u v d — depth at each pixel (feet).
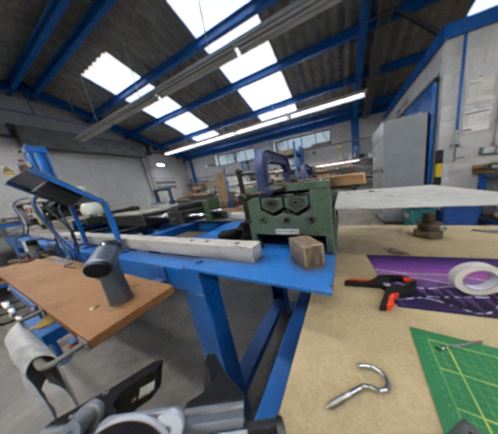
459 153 6.768
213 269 1.307
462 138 6.621
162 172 23.104
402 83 11.670
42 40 8.816
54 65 10.705
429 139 7.237
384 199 1.486
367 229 2.824
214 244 1.471
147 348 3.216
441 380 0.743
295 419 0.681
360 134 15.905
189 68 7.574
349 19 8.513
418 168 7.612
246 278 1.129
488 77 5.929
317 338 1.014
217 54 7.013
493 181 6.588
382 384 0.759
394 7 7.528
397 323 1.048
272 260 1.338
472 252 1.743
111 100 13.901
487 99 6.071
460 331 0.952
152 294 1.241
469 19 5.717
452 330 0.963
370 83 11.405
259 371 2.584
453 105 6.488
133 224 3.313
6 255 8.889
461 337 0.919
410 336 0.958
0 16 7.732
